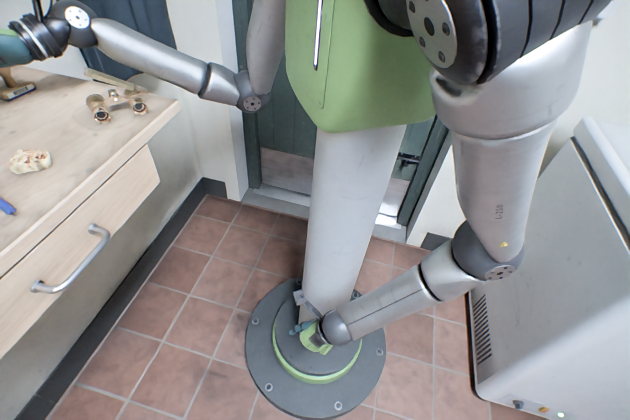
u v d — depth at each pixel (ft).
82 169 1.666
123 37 1.896
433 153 4.535
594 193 2.641
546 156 3.745
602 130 2.849
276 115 4.922
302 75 1.426
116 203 1.863
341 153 1.728
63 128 1.885
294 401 3.556
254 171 5.687
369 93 1.189
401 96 1.257
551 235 3.069
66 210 1.535
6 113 1.937
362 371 3.827
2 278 1.334
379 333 4.161
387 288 1.855
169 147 4.433
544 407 3.417
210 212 5.537
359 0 0.969
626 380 2.667
